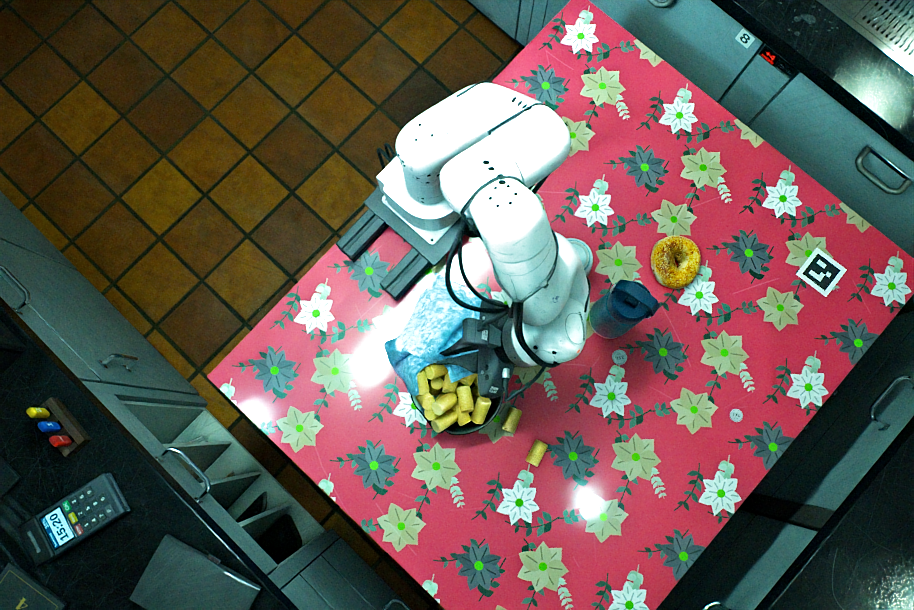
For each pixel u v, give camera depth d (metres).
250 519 1.565
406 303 1.267
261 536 1.909
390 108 2.301
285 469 2.100
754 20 1.346
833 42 1.329
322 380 1.244
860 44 1.328
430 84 2.315
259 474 1.921
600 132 1.321
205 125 2.298
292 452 1.222
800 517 1.351
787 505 1.434
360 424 1.230
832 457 1.446
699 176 1.304
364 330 1.259
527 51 1.352
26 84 2.330
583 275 0.924
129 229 2.238
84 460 1.206
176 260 2.217
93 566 1.175
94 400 1.241
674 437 1.220
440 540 1.194
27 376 1.233
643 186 1.301
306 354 1.253
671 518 1.196
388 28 2.352
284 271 2.209
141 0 2.381
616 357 1.243
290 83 2.320
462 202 0.811
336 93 2.312
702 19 1.494
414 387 1.136
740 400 1.230
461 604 1.175
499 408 1.166
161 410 1.713
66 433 1.189
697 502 1.200
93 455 1.208
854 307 1.257
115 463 1.205
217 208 2.248
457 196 0.815
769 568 1.314
